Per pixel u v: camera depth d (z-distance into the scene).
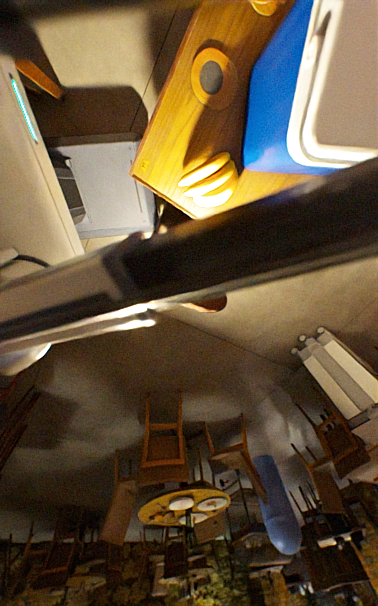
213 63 0.546
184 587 4.072
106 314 0.197
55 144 0.968
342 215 0.161
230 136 0.631
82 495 3.400
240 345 2.115
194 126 0.608
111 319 0.240
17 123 0.319
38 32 0.944
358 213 0.159
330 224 0.165
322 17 0.300
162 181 0.668
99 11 0.083
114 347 1.922
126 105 1.104
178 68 0.544
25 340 0.279
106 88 1.062
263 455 3.476
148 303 0.184
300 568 5.646
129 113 1.121
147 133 0.603
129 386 2.216
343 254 0.143
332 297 1.948
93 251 0.252
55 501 3.387
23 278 0.275
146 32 0.984
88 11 0.084
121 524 2.339
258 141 0.514
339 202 0.156
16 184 0.348
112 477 3.214
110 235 1.236
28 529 3.833
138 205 1.122
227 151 0.649
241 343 2.102
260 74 0.495
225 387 2.433
